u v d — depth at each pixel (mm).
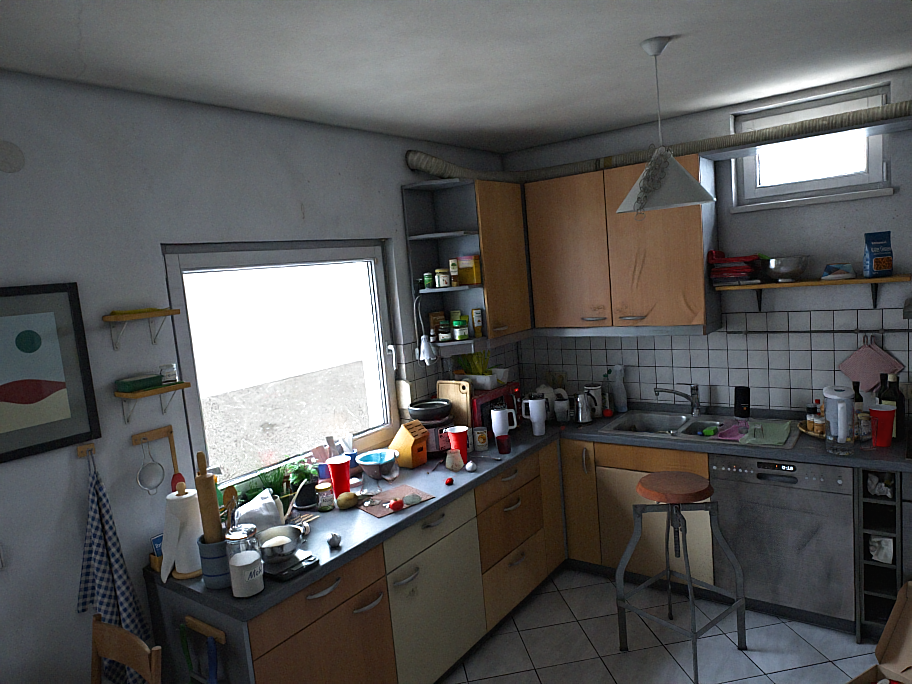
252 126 2602
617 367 3796
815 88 3066
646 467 3254
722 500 3049
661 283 3324
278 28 1774
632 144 3629
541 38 2045
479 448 3268
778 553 2933
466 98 2692
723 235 3413
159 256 2283
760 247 3314
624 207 2209
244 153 2571
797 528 2868
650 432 3651
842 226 3085
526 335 3768
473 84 2494
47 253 1991
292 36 1841
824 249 3144
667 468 3187
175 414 2331
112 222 2151
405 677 2488
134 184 2211
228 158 2511
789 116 3226
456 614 2761
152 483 2260
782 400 3356
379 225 3209
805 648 2794
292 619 2043
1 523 1890
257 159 2621
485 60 2214
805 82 2950
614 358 3884
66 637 2032
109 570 2068
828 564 2814
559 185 3584
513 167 4106
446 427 3182
